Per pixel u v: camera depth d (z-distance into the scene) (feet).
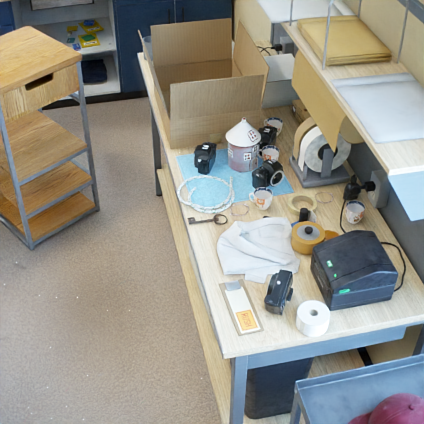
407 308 6.397
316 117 7.192
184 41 9.239
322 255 6.483
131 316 10.198
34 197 11.147
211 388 9.162
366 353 9.213
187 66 9.456
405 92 5.942
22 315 10.209
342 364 8.661
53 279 10.814
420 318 6.362
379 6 7.268
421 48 6.489
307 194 7.664
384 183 7.131
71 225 11.848
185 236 10.642
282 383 7.517
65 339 9.845
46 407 8.909
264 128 8.322
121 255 11.244
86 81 15.028
